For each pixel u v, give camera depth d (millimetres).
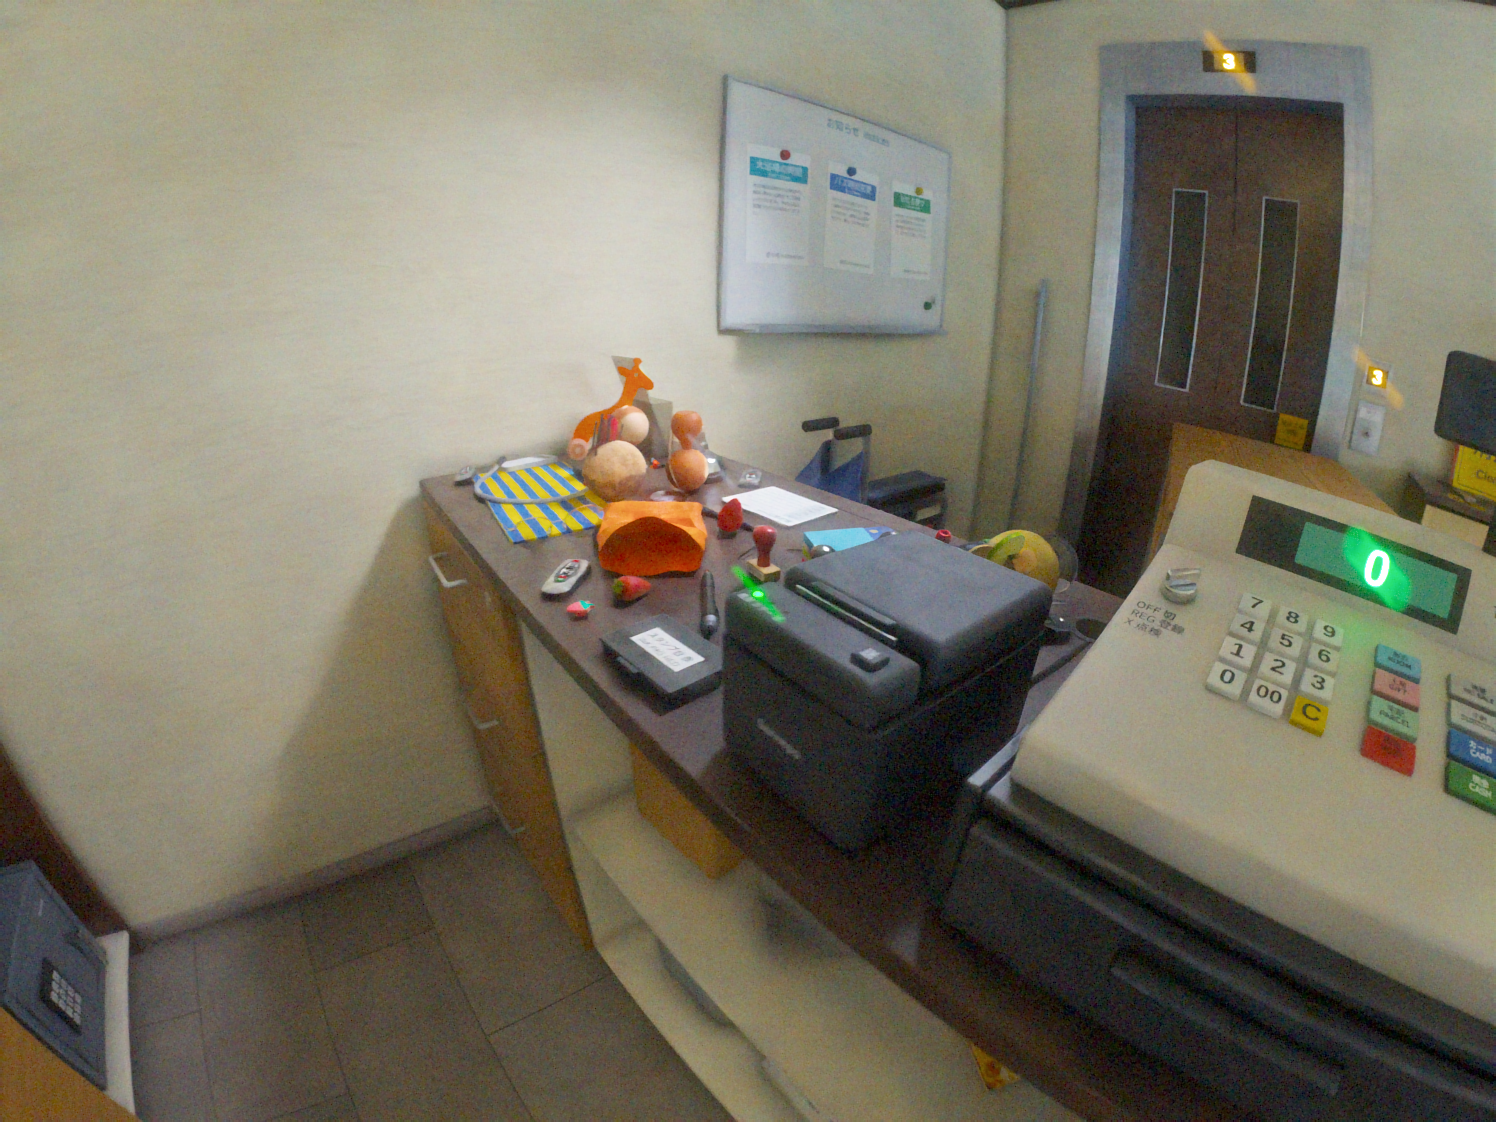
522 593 652
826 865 338
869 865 337
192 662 834
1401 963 123
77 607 657
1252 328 1559
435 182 904
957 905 272
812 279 1539
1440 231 932
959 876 267
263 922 955
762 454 1631
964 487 2386
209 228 672
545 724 802
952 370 2098
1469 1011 93
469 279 1012
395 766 1180
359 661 1074
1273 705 229
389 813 1192
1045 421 2144
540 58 927
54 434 576
